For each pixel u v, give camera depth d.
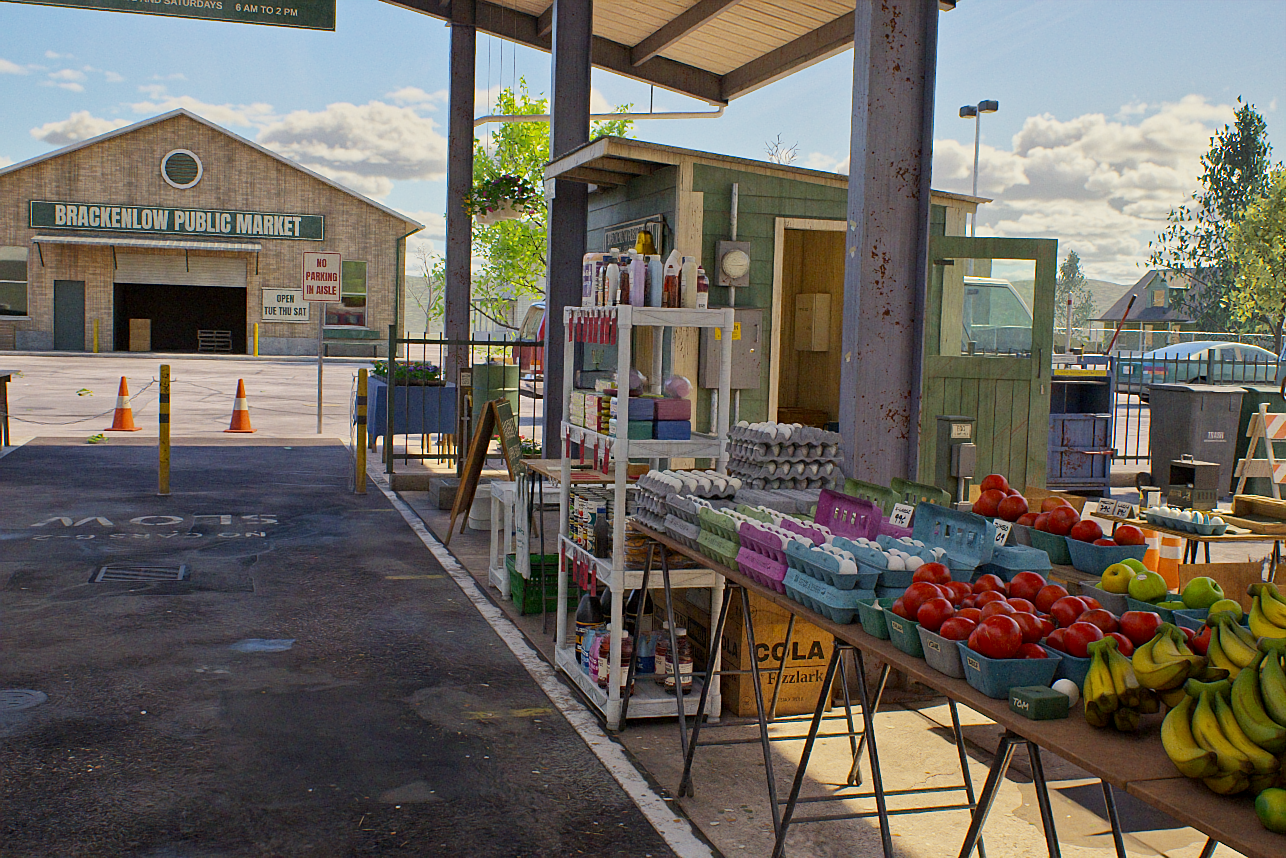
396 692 4.961
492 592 6.859
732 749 4.409
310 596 6.625
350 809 3.764
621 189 9.733
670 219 8.617
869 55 4.875
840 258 10.661
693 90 15.522
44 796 3.793
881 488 3.729
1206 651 2.366
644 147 8.369
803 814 3.834
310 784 3.956
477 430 8.177
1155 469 12.170
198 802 3.782
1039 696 2.221
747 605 3.515
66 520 8.786
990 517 3.502
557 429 10.031
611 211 9.993
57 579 6.856
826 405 10.888
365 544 8.205
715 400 8.488
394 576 7.208
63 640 5.592
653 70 15.370
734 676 4.809
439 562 7.701
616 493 4.535
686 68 15.479
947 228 8.941
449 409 12.468
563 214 9.926
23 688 4.867
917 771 4.243
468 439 10.415
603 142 8.159
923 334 5.014
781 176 8.597
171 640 5.648
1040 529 3.291
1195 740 1.937
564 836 3.612
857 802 3.945
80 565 7.252
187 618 6.065
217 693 4.878
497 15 14.820
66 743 4.263
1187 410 11.747
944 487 5.126
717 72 15.484
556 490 6.821
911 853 3.569
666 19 13.856
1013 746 3.236
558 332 9.980
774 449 4.211
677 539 3.960
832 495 3.533
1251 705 1.918
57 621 5.931
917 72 5.001
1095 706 2.123
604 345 10.159
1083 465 11.735
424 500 10.311
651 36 14.534
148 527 8.606
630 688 4.485
